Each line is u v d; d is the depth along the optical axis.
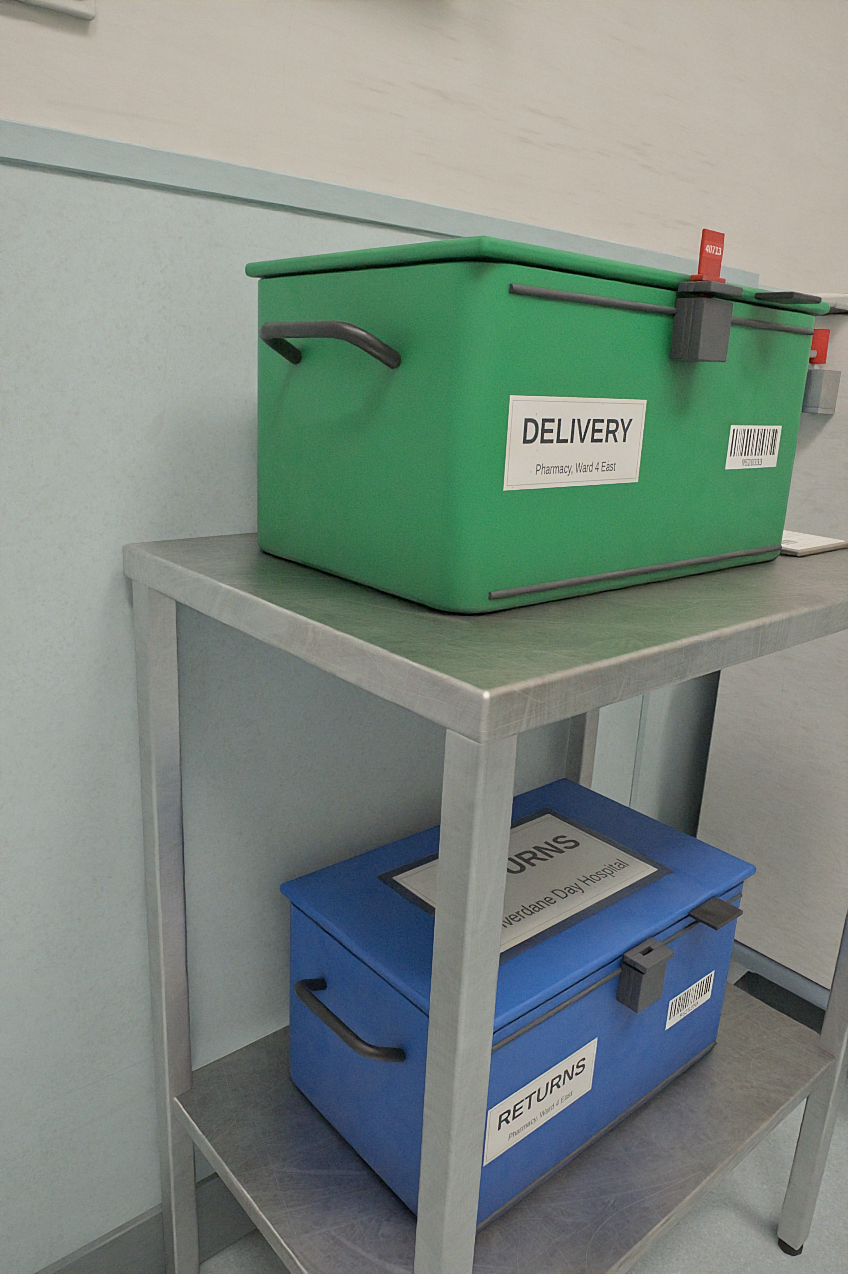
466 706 0.391
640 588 0.590
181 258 0.647
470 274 0.452
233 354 0.692
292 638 0.492
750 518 0.663
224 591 0.544
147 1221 0.830
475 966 0.430
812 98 1.114
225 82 0.637
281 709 0.802
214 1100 0.772
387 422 0.514
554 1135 0.694
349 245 0.735
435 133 0.763
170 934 0.730
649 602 0.554
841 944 0.836
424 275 0.473
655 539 0.591
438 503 0.491
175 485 0.686
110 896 0.734
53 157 0.573
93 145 0.586
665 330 0.546
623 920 0.722
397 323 0.495
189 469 0.691
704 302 0.531
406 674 0.420
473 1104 0.458
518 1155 0.666
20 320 0.587
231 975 0.837
